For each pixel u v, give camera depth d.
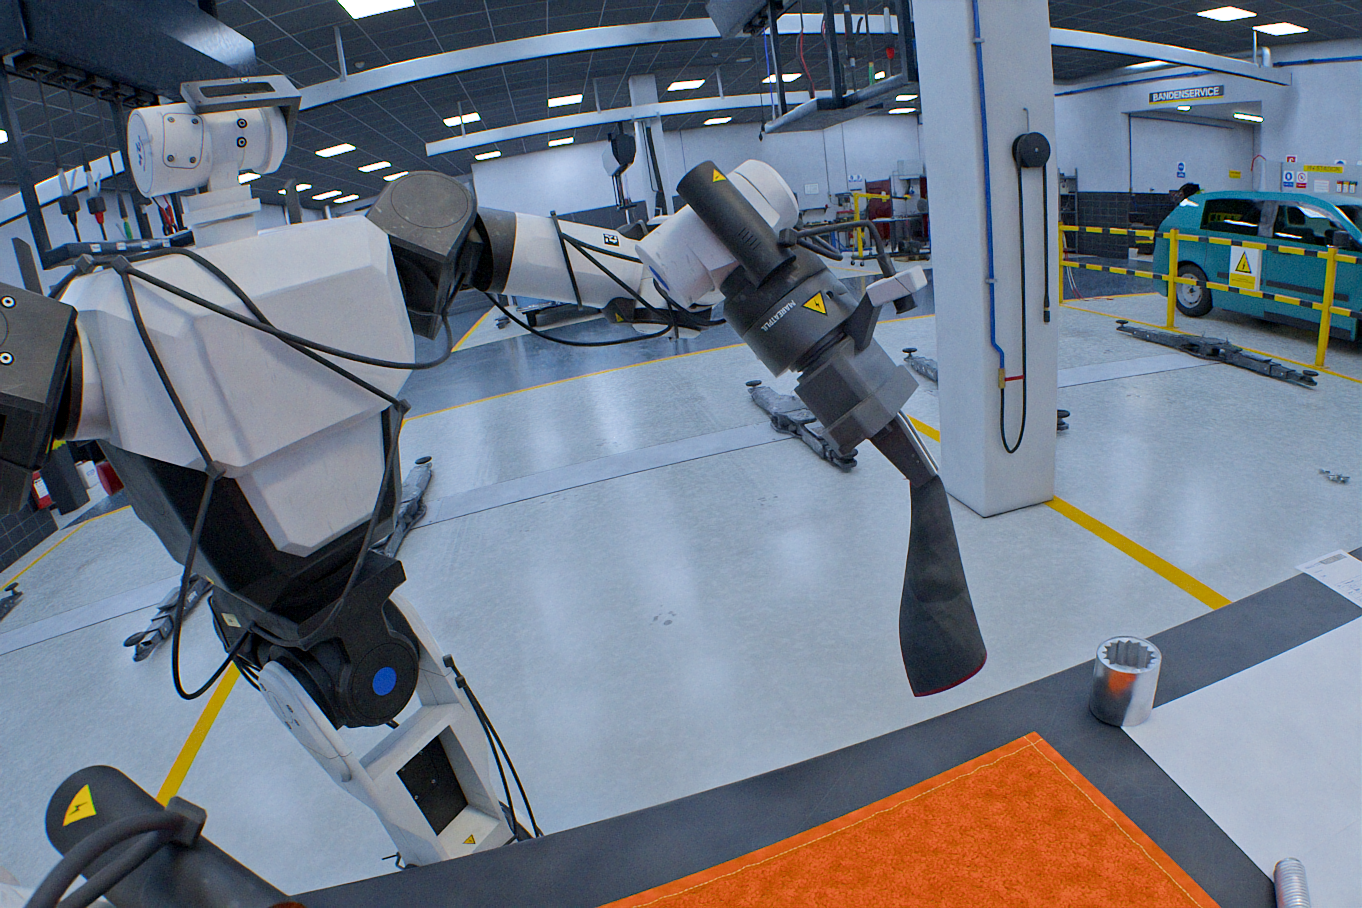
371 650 0.613
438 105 8.489
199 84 0.339
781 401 4.459
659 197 10.184
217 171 0.379
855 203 13.364
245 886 0.144
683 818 0.422
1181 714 0.448
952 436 3.059
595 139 15.572
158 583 3.481
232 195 0.393
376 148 10.162
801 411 4.210
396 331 0.519
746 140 17.071
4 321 0.272
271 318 0.410
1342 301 5.087
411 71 4.912
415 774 0.708
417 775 0.711
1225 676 0.476
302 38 4.503
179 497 0.412
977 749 0.449
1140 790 0.397
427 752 0.722
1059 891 0.341
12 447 0.296
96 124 4.280
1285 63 7.830
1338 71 7.179
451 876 0.387
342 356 0.414
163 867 0.138
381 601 0.615
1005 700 0.488
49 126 1.753
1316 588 0.556
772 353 0.516
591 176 16.239
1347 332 5.160
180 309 0.348
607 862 0.395
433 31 5.438
